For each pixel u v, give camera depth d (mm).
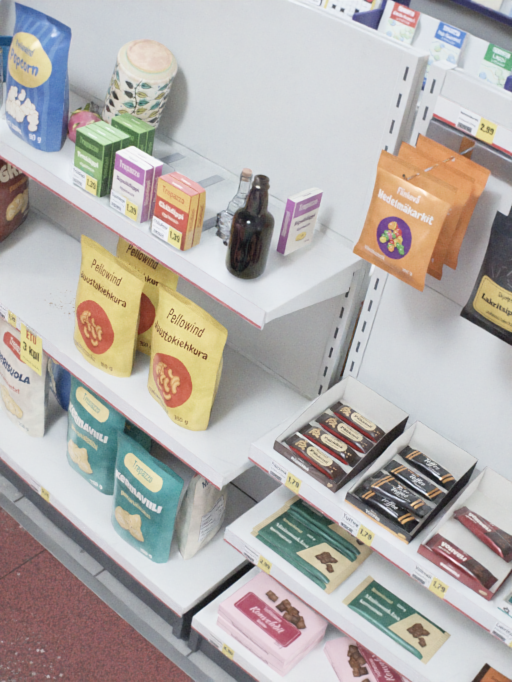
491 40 3300
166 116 1908
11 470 2257
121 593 2109
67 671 1917
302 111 1677
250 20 1667
